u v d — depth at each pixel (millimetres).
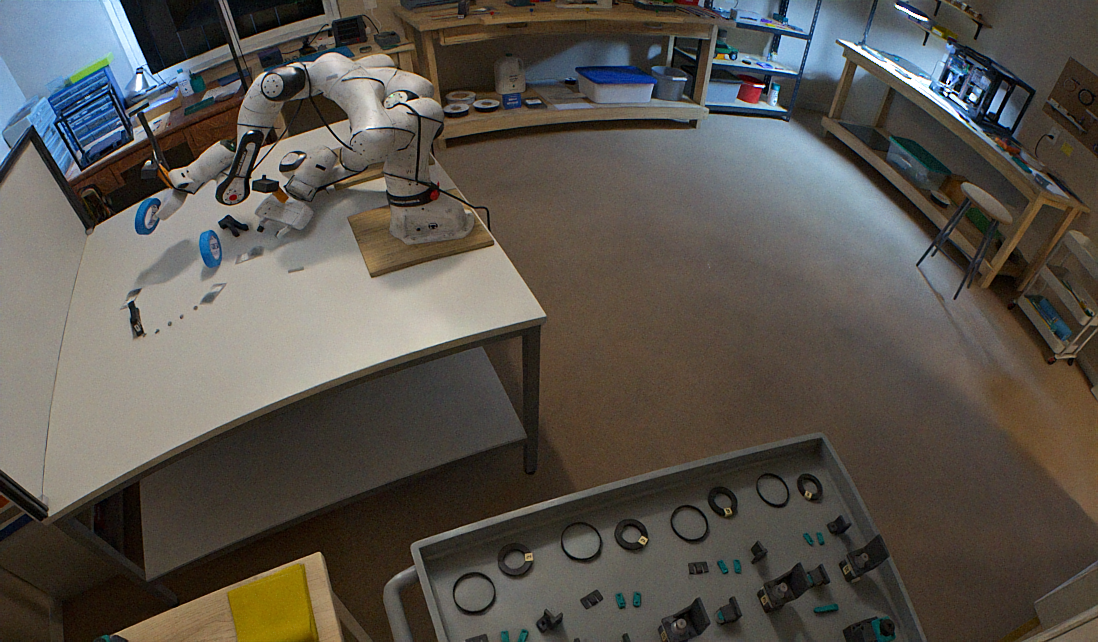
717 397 1972
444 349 1237
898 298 2140
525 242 2258
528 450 1769
